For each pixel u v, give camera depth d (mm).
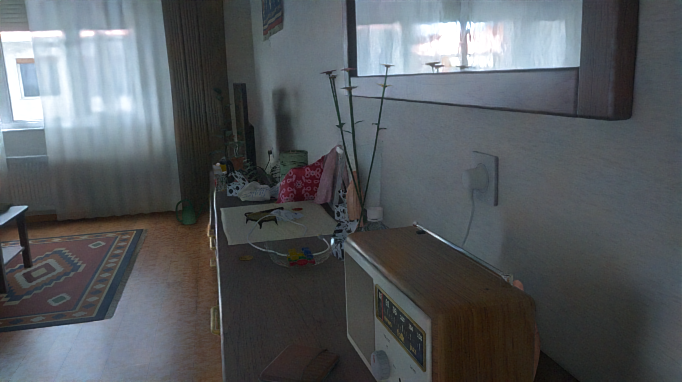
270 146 4604
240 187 1929
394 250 700
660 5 569
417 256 673
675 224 573
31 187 5102
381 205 1604
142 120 5179
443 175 1148
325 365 756
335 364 767
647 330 624
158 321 2956
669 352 595
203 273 3673
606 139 663
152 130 5189
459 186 1077
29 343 2760
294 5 2815
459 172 1071
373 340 687
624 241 648
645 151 605
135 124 5151
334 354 785
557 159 761
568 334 770
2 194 5024
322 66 2259
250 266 1203
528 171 835
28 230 4978
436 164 1179
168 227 4888
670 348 593
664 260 591
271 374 735
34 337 2825
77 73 4988
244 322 925
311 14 2395
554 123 761
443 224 1169
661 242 593
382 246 718
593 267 706
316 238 1393
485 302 534
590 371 729
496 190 927
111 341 2746
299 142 3033
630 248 639
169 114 5214
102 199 5259
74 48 4944
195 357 2552
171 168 5288
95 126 5081
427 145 1220
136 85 5096
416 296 562
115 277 3650
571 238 746
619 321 667
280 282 1101
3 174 4974
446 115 1108
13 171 5040
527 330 544
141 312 3082
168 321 2951
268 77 4310
